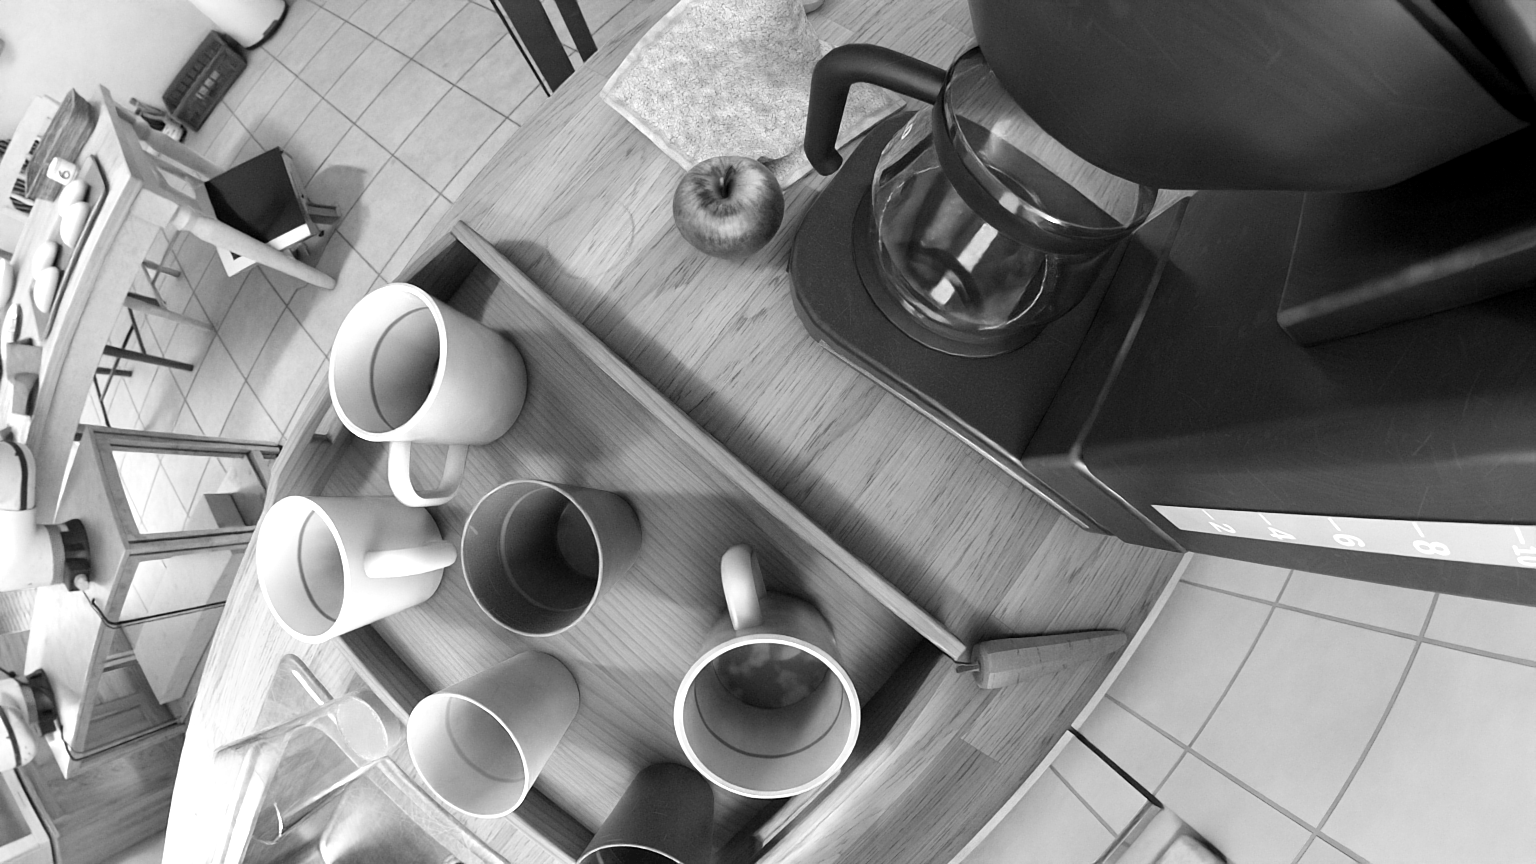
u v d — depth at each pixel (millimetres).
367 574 238
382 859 466
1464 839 63
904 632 321
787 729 278
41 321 502
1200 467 151
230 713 318
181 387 1262
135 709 1013
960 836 317
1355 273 87
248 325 1277
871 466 338
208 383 1262
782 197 309
